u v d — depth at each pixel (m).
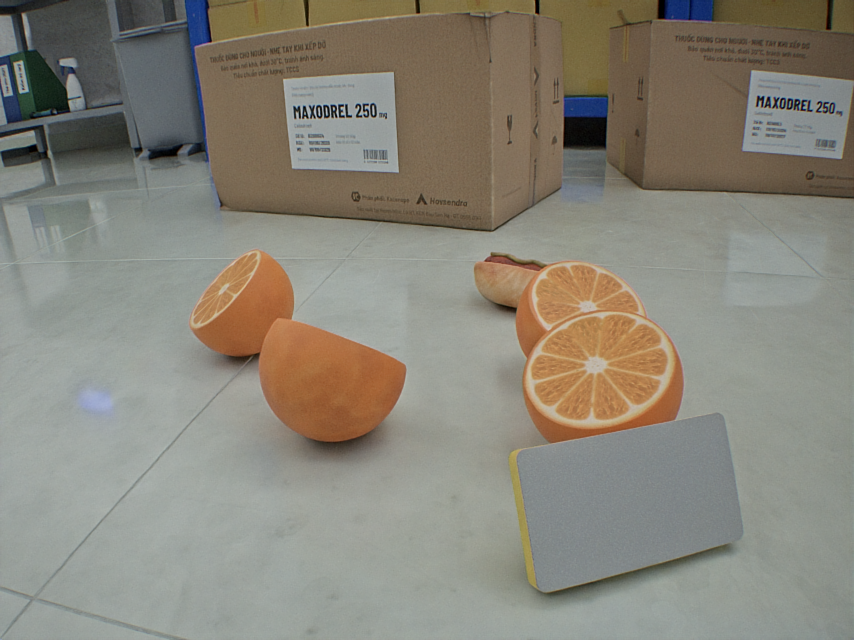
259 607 0.305
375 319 0.624
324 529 0.354
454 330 0.586
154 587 0.320
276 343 0.391
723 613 0.271
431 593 0.305
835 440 0.379
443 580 0.312
